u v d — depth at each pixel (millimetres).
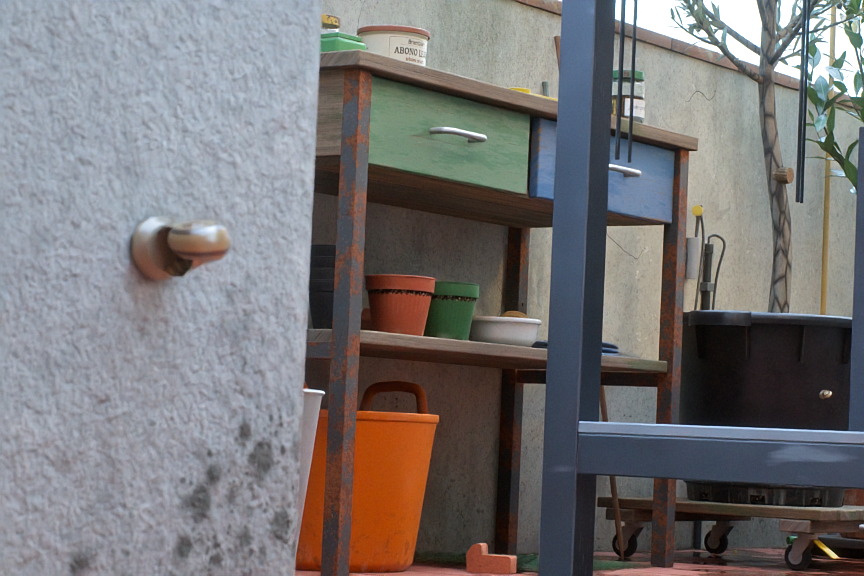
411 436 3524
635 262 4660
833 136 4960
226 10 807
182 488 789
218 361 804
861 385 2367
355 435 3472
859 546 4691
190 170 792
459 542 4170
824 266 5288
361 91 3341
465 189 3645
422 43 3806
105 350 759
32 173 732
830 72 4990
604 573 3780
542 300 4388
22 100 729
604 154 2357
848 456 2143
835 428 4263
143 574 773
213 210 801
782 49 4419
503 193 3687
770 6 4453
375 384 3765
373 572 3515
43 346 736
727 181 4966
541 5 4372
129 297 768
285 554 833
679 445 2248
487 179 3619
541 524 2333
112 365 761
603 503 4326
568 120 2351
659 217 4045
